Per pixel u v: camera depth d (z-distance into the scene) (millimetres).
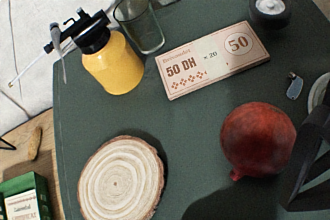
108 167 319
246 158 222
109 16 446
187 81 337
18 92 530
